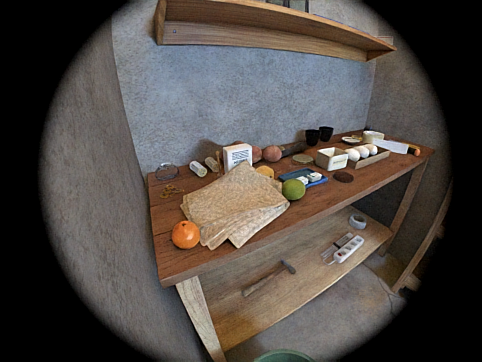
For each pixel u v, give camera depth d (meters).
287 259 1.038
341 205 0.508
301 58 0.823
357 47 0.935
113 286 0.159
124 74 0.541
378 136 0.930
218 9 0.473
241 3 0.444
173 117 0.671
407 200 1.048
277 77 0.806
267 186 0.498
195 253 0.359
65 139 0.137
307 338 0.852
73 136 0.156
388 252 1.305
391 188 1.209
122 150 0.402
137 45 0.524
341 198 0.515
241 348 0.826
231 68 0.697
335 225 1.271
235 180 0.526
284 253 1.077
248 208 0.429
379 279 1.116
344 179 0.589
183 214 0.470
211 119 0.742
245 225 0.399
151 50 0.550
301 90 0.896
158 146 0.686
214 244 0.370
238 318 0.757
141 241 0.359
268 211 0.438
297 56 0.809
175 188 0.590
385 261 1.238
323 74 0.921
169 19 0.515
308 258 1.037
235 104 0.765
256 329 0.712
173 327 0.372
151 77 0.583
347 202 0.520
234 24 0.617
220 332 0.703
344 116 1.132
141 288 0.252
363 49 0.963
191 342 0.552
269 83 0.800
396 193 1.182
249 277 0.944
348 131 1.213
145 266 0.325
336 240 1.146
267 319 0.749
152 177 0.664
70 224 0.118
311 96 0.941
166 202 0.521
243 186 0.519
